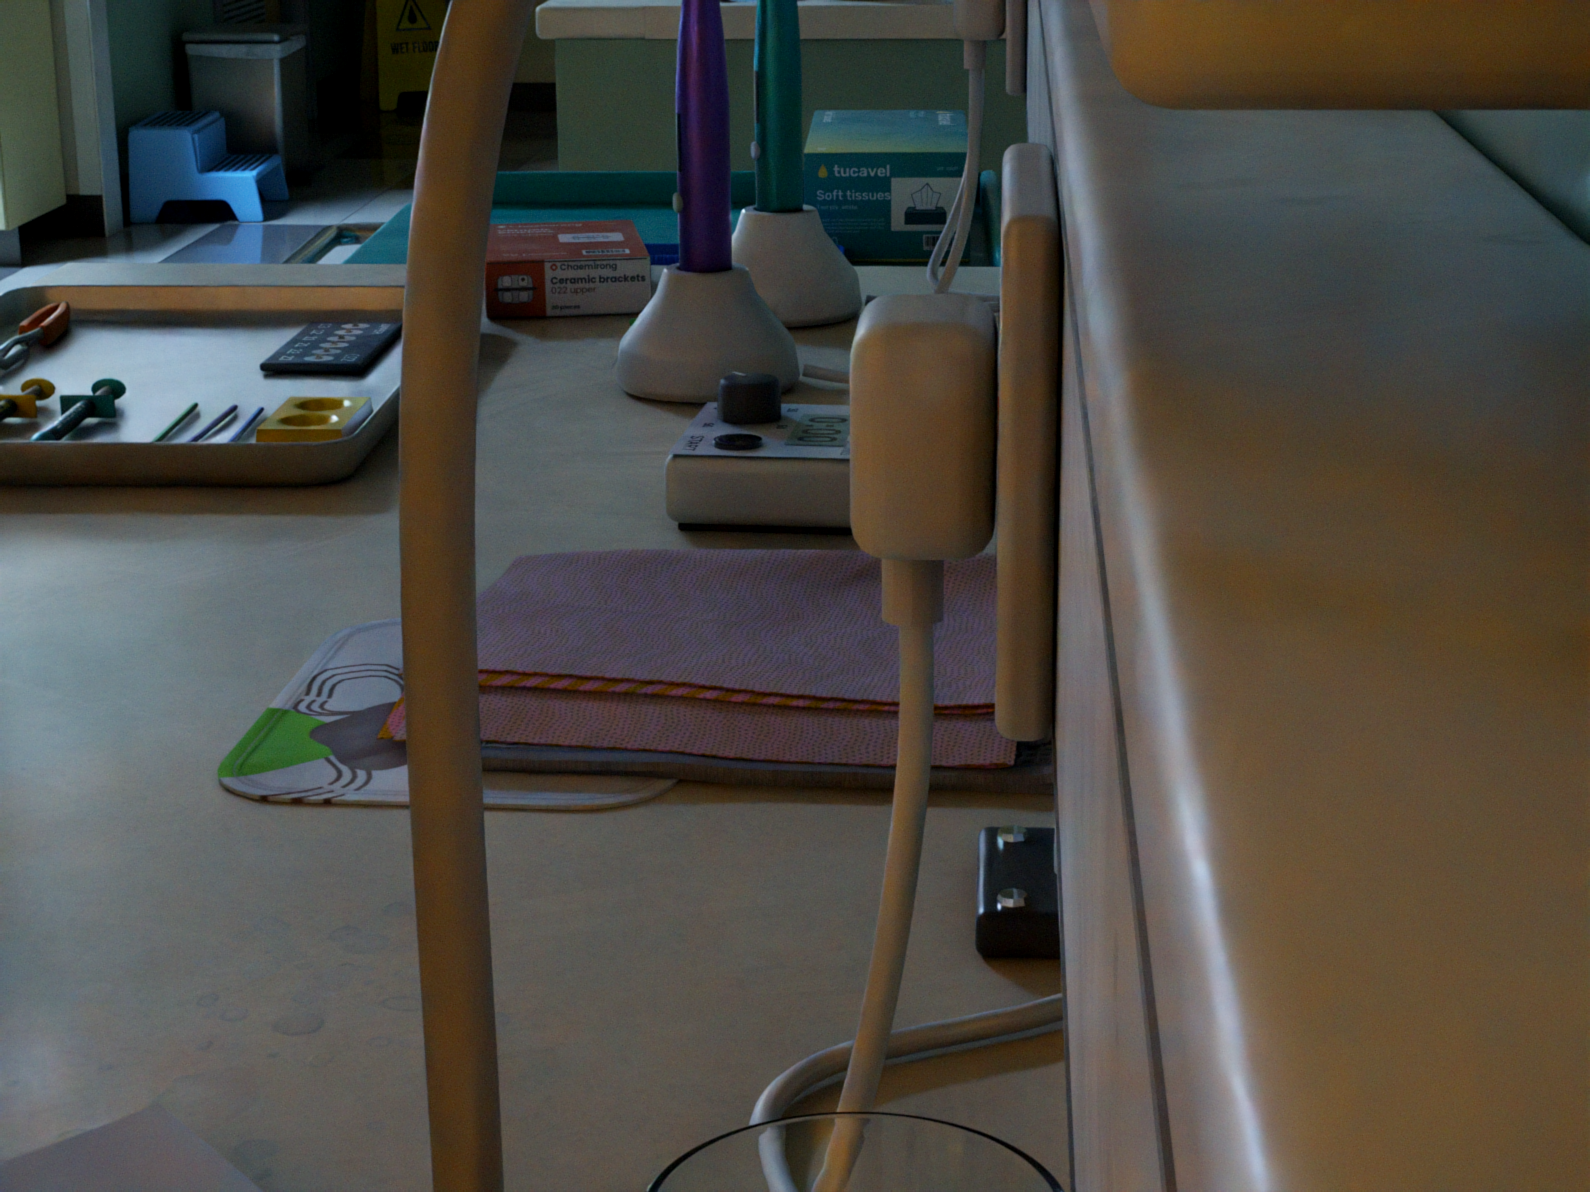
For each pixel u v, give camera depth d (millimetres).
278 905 708
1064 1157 578
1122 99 447
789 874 725
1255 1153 113
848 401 1250
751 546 1024
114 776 798
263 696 865
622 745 796
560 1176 572
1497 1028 122
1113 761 216
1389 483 213
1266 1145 113
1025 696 439
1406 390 244
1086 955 275
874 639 866
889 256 1899
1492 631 177
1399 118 421
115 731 835
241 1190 545
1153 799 160
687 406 1243
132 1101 606
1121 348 264
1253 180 362
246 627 934
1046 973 665
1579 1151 112
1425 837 144
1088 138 404
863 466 456
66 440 1178
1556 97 226
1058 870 387
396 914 702
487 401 1256
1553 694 165
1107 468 236
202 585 981
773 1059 622
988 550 1016
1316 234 322
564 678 830
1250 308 280
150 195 7344
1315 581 188
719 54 1232
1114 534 220
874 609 894
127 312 1427
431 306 282
